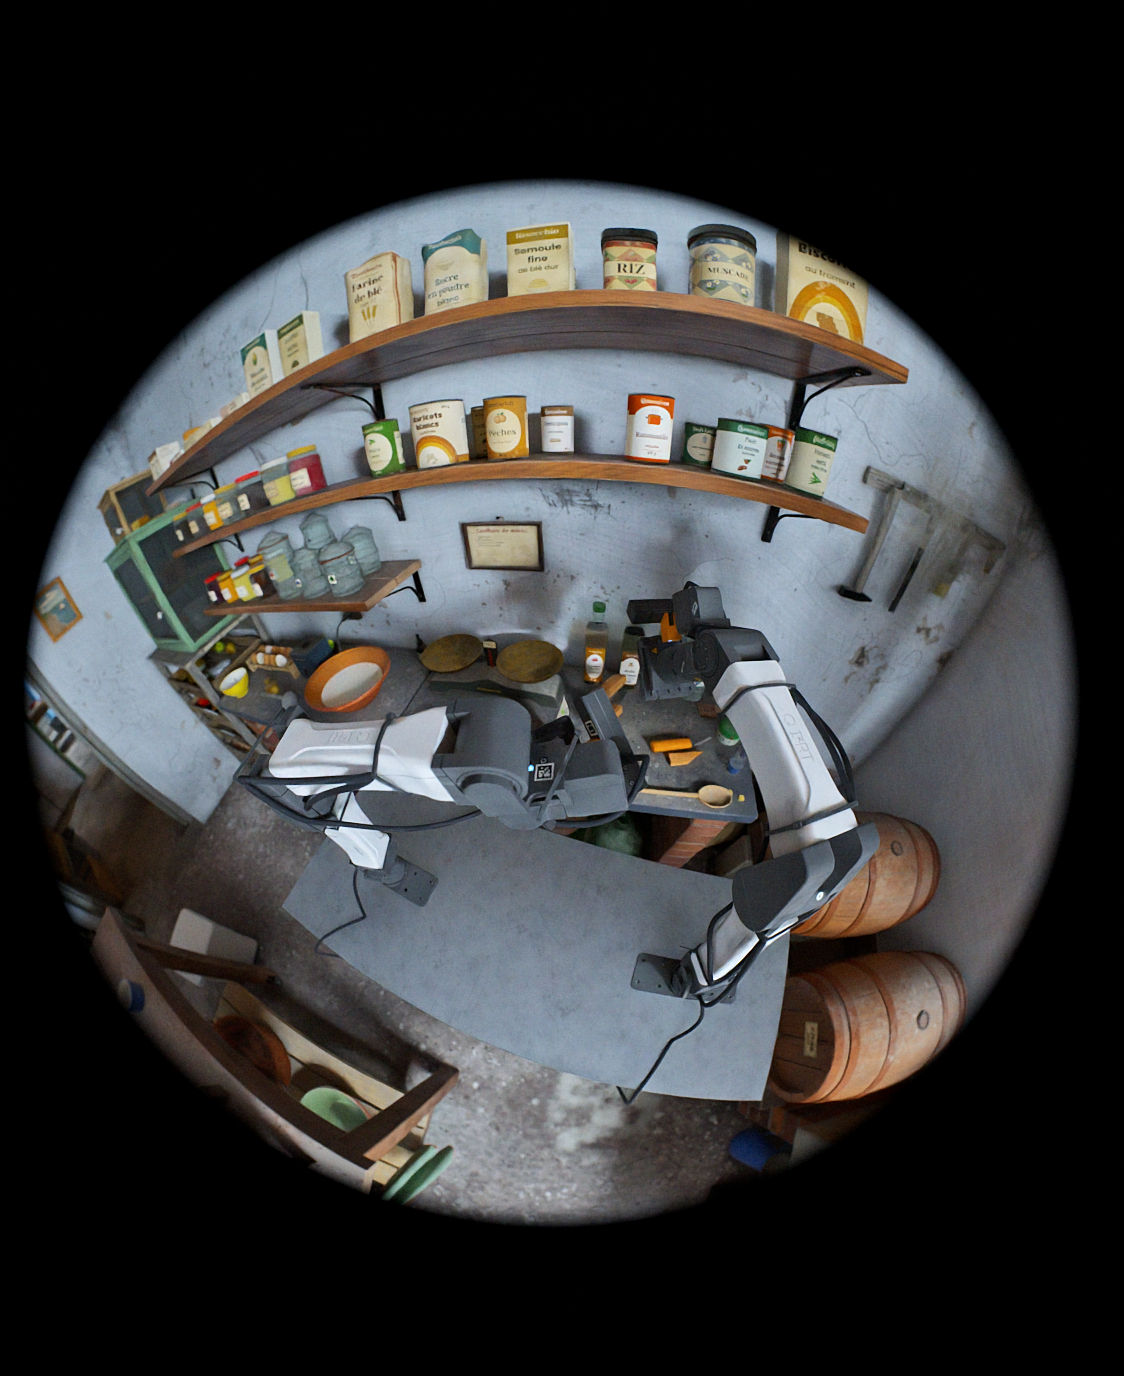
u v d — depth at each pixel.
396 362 0.379
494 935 0.505
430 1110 0.468
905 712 0.815
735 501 0.585
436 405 0.377
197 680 0.899
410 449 0.626
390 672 1.032
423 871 0.580
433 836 0.645
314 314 0.258
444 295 0.249
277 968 0.899
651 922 0.513
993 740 0.425
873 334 0.200
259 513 0.522
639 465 0.387
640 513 0.663
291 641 1.231
